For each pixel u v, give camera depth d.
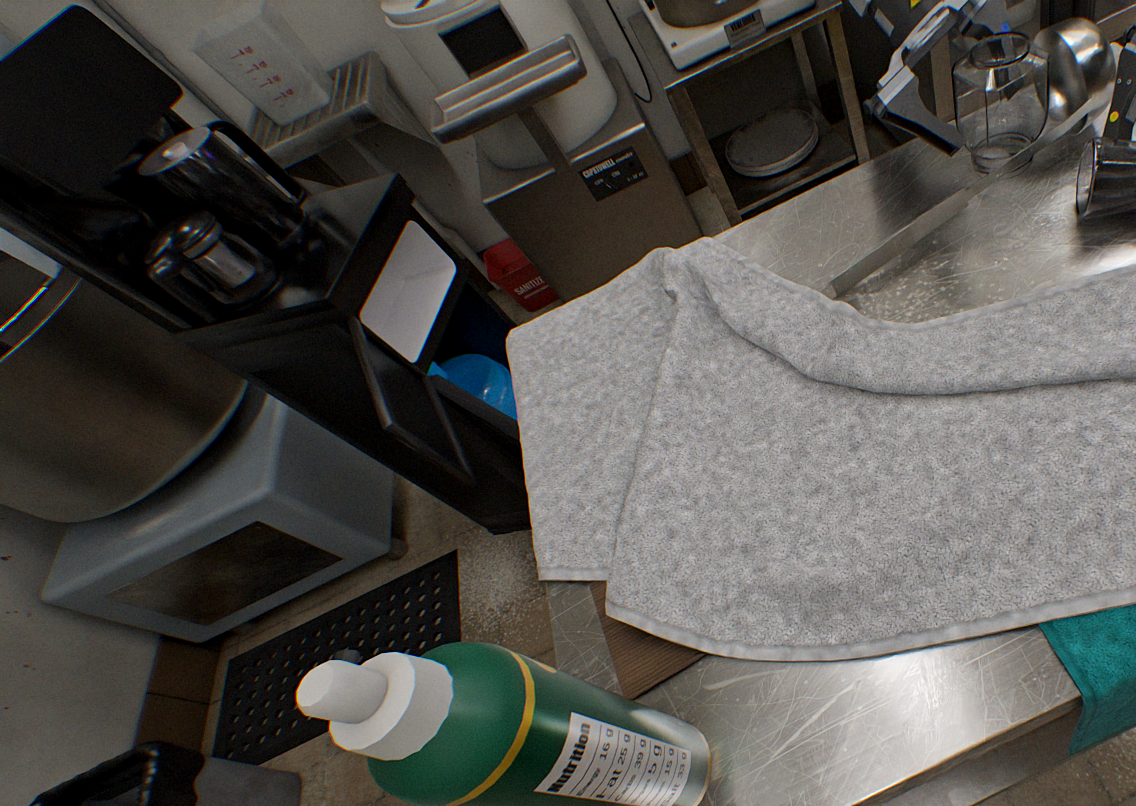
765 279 0.640
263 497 1.412
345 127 1.537
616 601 0.468
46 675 1.396
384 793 1.420
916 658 0.419
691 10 1.554
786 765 0.405
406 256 1.299
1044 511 0.426
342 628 1.677
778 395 0.554
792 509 0.492
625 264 1.904
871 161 0.705
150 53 1.552
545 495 0.560
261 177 1.072
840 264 0.632
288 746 1.539
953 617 0.421
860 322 0.543
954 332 0.545
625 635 0.476
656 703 0.447
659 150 1.704
